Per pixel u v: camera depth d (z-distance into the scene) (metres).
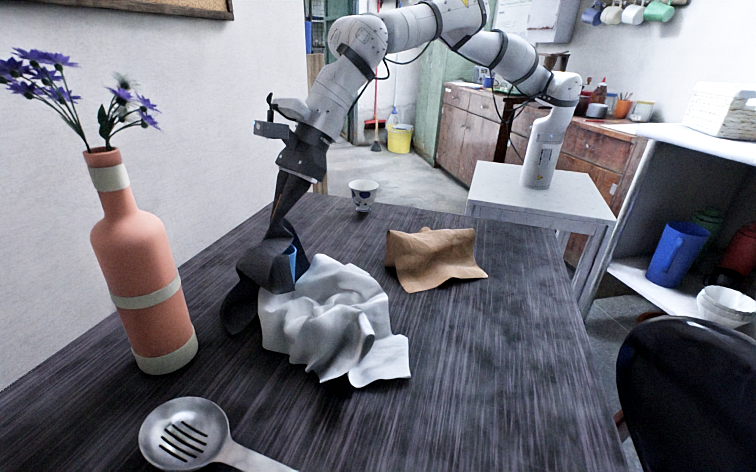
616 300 1.833
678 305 1.291
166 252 0.435
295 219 0.920
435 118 3.500
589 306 1.614
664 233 1.348
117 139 0.608
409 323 0.593
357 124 4.246
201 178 0.813
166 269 0.438
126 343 0.536
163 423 0.409
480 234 0.879
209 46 0.769
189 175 0.777
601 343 1.562
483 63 0.866
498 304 0.644
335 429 0.428
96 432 0.415
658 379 0.504
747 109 1.046
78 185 0.561
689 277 1.454
